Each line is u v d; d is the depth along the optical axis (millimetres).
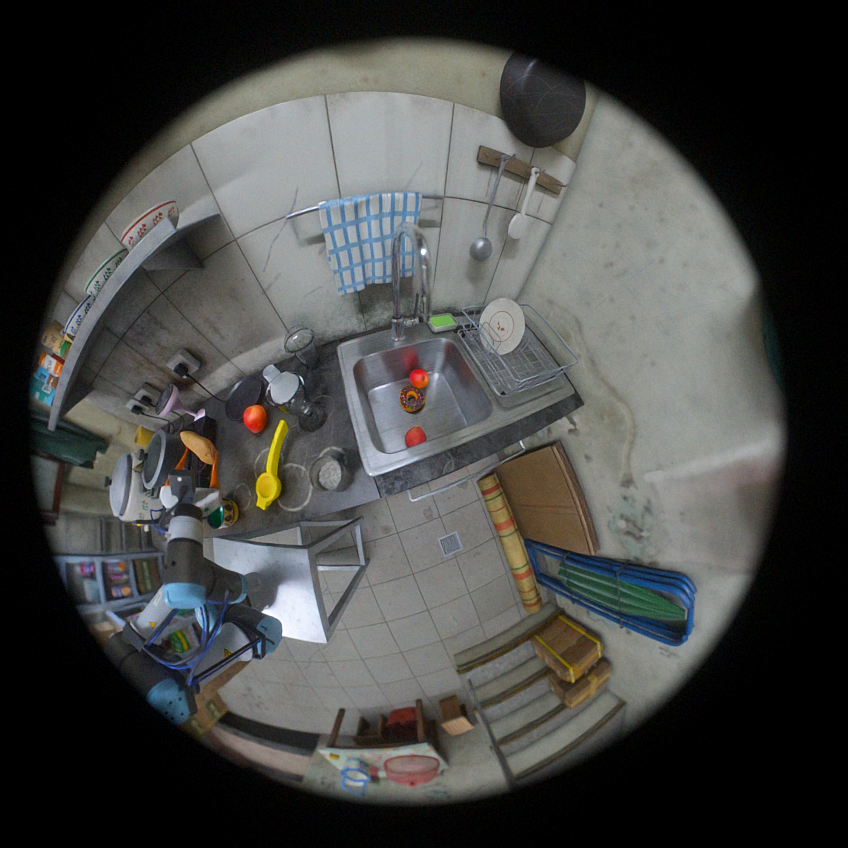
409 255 343
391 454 421
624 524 348
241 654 90
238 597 159
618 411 364
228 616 152
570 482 560
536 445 814
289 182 135
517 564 825
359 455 422
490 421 455
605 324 323
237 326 349
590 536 463
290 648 614
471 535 1021
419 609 828
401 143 120
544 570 837
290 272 308
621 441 367
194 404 459
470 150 134
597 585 380
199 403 472
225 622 143
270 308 362
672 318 131
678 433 176
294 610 307
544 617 654
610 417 397
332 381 501
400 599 857
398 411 652
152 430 387
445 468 412
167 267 92
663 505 210
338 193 191
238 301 296
